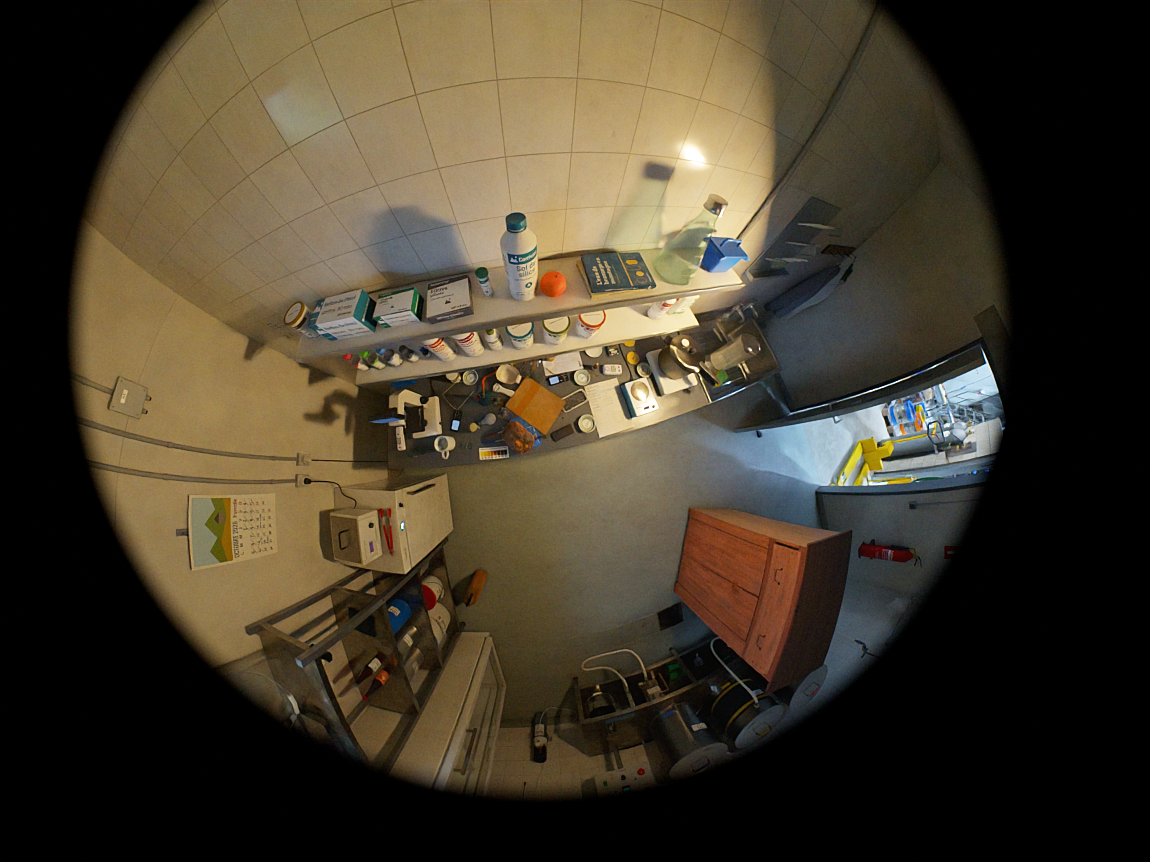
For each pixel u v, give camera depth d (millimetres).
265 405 642
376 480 1291
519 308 593
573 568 1284
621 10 160
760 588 502
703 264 680
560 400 1140
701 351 1018
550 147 385
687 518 1418
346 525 684
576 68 253
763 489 1426
